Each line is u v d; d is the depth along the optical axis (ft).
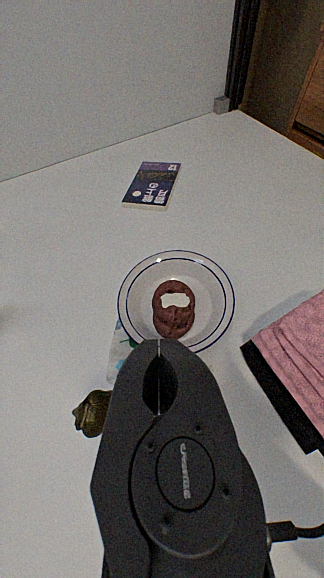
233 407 0.856
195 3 1.555
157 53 1.684
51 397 0.940
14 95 1.531
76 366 1.000
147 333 0.965
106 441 0.276
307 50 2.540
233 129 2.006
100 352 1.024
